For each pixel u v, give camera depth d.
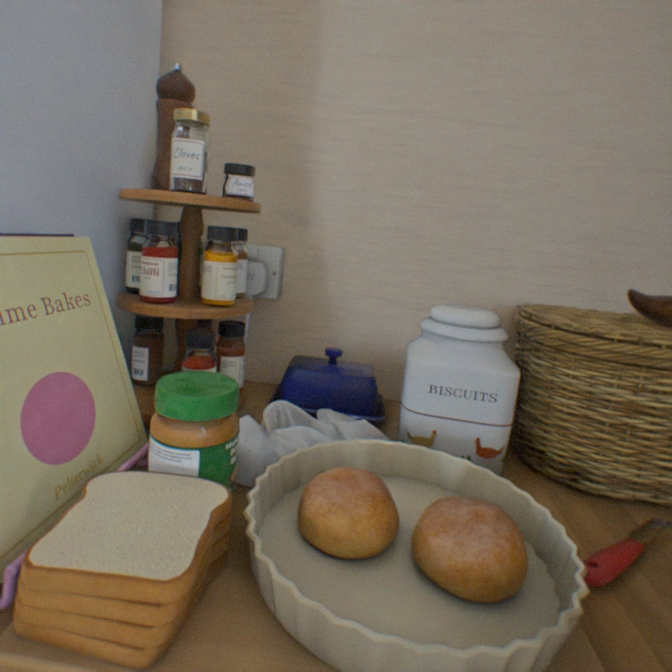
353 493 0.363
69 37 0.533
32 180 0.502
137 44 0.673
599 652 0.327
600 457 0.532
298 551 0.360
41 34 0.491
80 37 0.552
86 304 0.474
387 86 0.743
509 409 0.540
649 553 0.445
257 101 0.771
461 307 0.582
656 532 0.466
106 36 0.600
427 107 0.739
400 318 0.790
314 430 0.529
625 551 0.420
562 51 0.705
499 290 0.764
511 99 0.723
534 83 0.715
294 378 0.690
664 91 0.695
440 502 0.366
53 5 0.503
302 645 0.287
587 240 0.737
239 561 0.354
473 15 0.713
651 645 0.338
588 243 0.737
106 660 0.264
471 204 0.751
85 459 0.425
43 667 0.260
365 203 0.772
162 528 0.304
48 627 0.269
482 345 0.548
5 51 0.449
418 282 0.778
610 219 0.728
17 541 0.339
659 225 0.721
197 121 0.558
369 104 0.750
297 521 0.397
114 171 0.652
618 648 0.332
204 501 0.338
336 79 0.751
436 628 0.300
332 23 0.740
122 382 0.505
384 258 0.780
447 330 0.555
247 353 0.833
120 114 0.651
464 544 0.326
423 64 0.731
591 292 0.746
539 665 0.274
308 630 0.275
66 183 0.556
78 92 0.559
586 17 0.695
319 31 0.744
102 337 0.488
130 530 0.299
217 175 0.796
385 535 0.354
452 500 0.365
